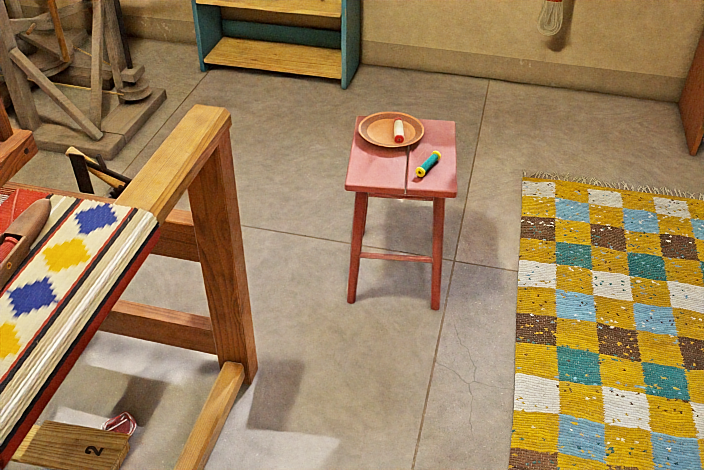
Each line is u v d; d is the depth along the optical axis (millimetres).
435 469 1736
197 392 1910
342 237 2406
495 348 2034
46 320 989
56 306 1010
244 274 1716
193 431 1700
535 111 3052
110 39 2794
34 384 920
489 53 3197
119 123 2868
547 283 2228
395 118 2065
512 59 3188
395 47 3292
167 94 3151
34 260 1086
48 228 1143
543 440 1790
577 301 2168
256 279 2248
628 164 2749
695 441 1785
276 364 1986
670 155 2801
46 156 2774
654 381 1932
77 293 1031
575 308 2145
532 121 2989
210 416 1734
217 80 3251
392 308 2154
